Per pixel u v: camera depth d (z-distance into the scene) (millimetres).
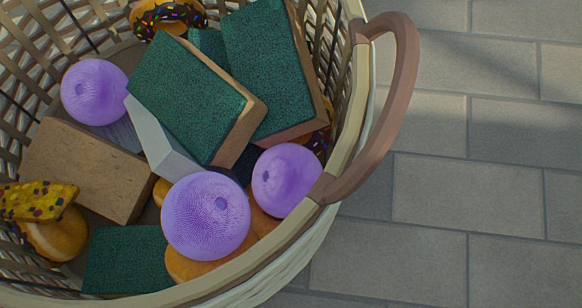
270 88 522
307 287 643
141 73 553
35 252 565
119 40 742
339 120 611
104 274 587
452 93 731
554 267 650
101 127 675
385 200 679
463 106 724
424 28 767
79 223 630
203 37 594
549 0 782
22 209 558
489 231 665
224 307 464
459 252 656
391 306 635
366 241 661
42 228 560
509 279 645
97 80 616
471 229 666
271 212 543
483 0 783
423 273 648
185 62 521
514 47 755
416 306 635
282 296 639
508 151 702
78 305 359
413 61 336
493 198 680
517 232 665
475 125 715
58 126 617
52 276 596
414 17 774
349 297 638
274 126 512
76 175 612
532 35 762
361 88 414
